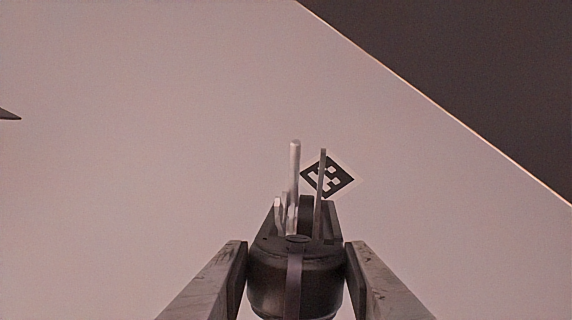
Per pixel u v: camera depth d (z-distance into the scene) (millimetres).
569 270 400
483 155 495
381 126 520
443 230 425
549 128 435
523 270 399
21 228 408
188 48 611
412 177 469
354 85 570
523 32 414
